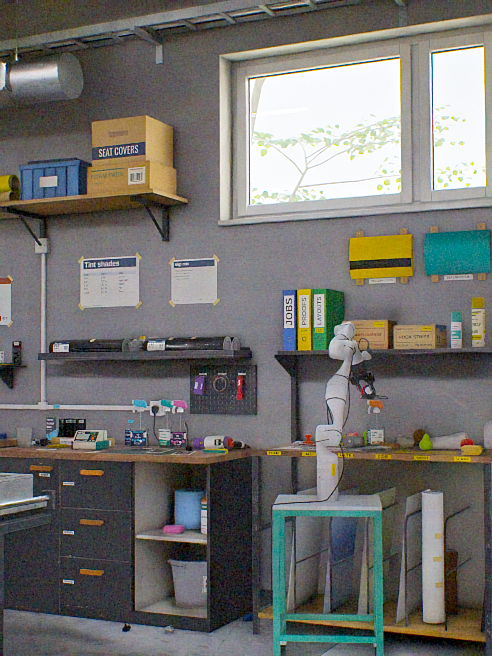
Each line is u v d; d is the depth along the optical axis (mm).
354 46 5783
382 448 4983
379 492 5114
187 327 5996
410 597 5077
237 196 6045
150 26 5946
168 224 6065
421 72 5590
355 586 5468
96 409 6225
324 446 4541
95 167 5879
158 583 5586
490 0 5301
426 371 5377
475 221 5294
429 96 5566
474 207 5297
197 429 5944
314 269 5667
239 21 5840
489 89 5428
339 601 5265
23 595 5642
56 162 6004
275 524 4336
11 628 5275
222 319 5900
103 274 6257
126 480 5386
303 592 5315
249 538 5611
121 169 5801
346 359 4644
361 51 5743
